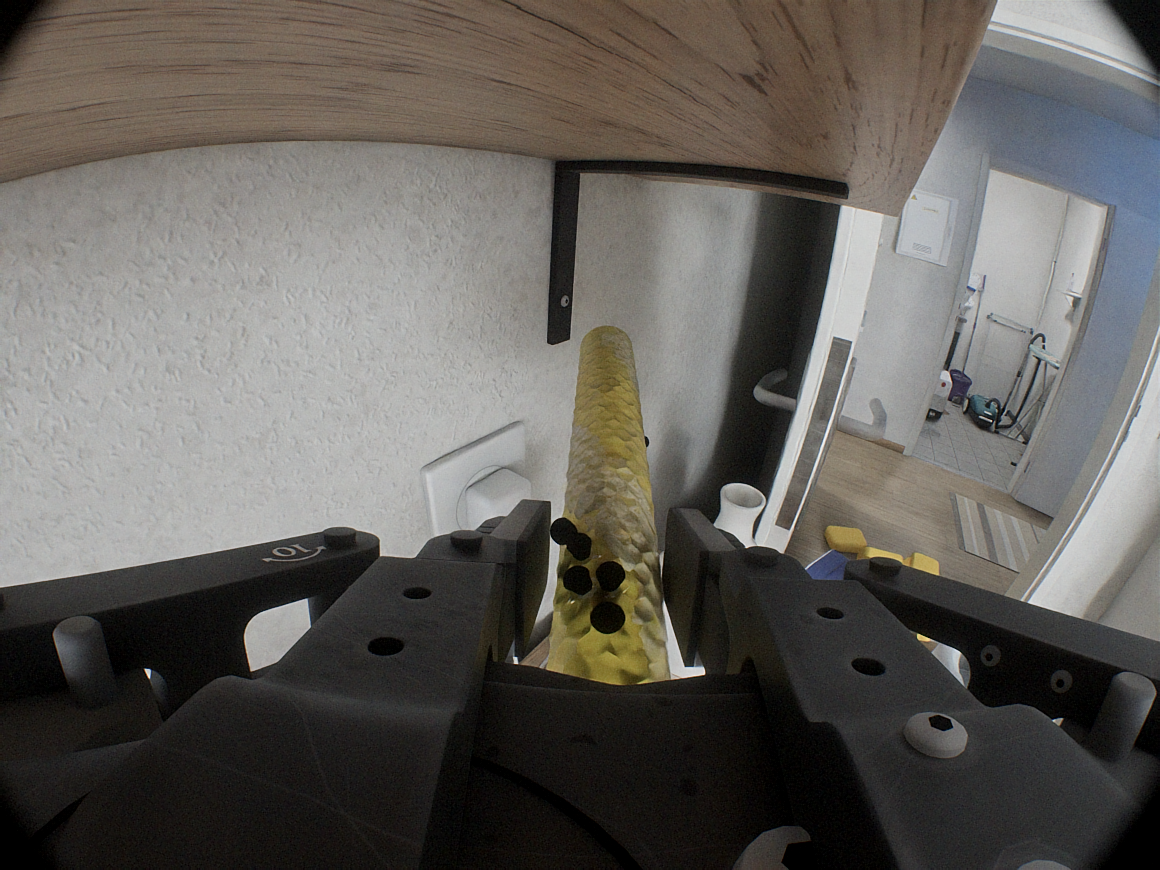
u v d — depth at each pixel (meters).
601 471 0.123
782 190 0.256
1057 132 1.325
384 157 0.167
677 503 0.725
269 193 0.135
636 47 0.059
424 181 0.188
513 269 0.258
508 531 0.077
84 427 0.102
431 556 0.058
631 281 0.374
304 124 0.107
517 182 0.235
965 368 3.855
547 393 0.329
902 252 2.180
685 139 0.141
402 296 0.204
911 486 2.280
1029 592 1.011
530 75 0.079
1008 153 1.586
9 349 0.073
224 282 0.134
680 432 0.613
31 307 0.077
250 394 0.157
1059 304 2.704
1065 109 1.227
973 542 1.795
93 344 0.099
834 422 0.455
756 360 0.889
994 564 1.641
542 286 0.285
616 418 0.145
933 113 0.054
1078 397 1.705
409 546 0.262
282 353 0.164
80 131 0.051
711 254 0.505
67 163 0.067
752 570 0.058
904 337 2.420
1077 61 0.485
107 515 0.115
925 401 2.442
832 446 2.682
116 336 0.105
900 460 2.563
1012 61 1.157
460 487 0.271
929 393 2.410
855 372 2.705
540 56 0.067
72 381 0.095
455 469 0.262
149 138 0.077
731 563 0.061
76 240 0.083
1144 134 0.924
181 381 0.131
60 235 0.078
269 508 0.178
